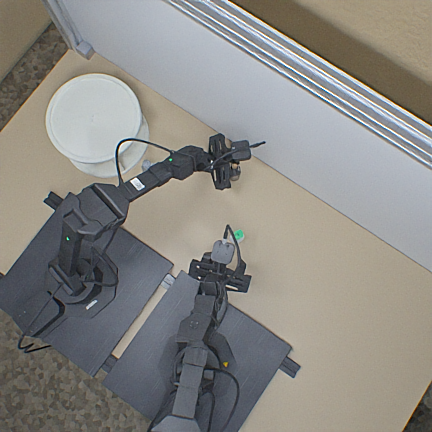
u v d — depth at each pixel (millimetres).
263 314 1256
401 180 913
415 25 1006
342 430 1202
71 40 1321
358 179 1035
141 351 1192
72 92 1220
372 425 1205
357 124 829
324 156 1039
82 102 1215
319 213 1309
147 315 1254
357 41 1166
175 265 1279
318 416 1208
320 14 1162
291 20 1255
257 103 1011
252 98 1004
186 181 1324
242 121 1158
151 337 1198
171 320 1206
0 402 1879
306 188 1307
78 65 1389
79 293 1131
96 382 1896
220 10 750
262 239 1294
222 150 1112
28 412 1873
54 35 2184
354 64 1254
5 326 1935
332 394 1219
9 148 1340
